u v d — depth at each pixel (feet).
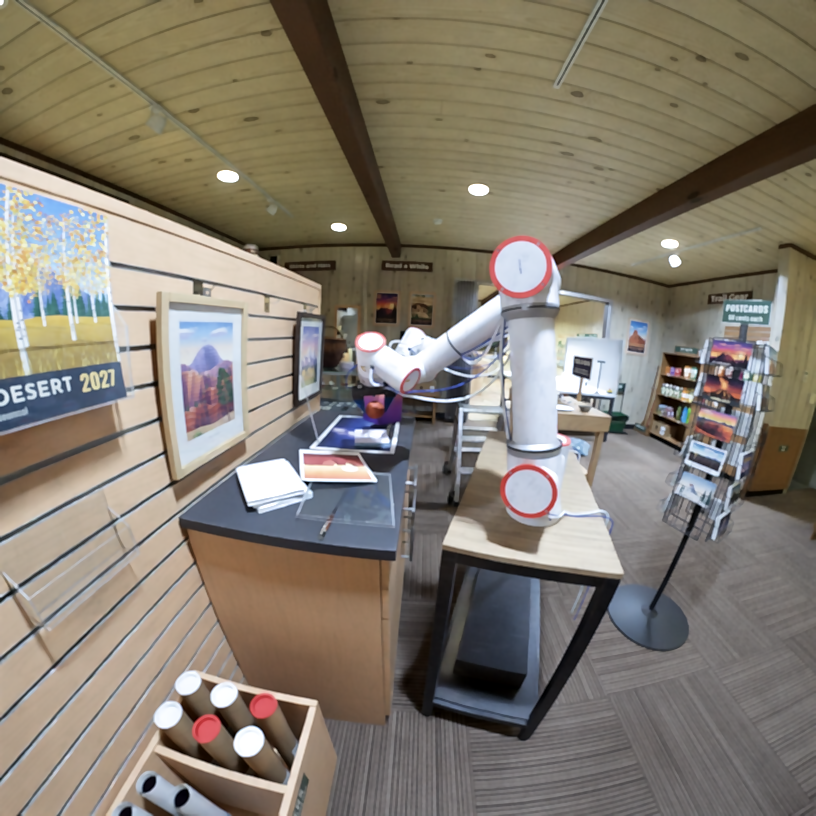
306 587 2.023
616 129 4.160
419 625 4.193
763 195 4.368
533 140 5.118
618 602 4.420
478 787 1.994
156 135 4.163
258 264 2.739
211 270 2.059
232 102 3.804
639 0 1.699
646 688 2.856
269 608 2.107
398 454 3.447
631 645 3.579
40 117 2.510
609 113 3.805
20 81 1.724
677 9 1.634
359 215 10.356
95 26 1.572
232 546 1.944
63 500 0.989
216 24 2.180
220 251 2.129
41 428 0.888
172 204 7.545
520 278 1.638
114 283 1.214
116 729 0.963
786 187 3.769
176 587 1.760
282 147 5.572
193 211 8.425
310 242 13.680
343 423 4.462
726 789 1.443
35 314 0.751
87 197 0.910
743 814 1.170
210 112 3.933
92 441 1.178
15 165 0.549
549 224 9.763
